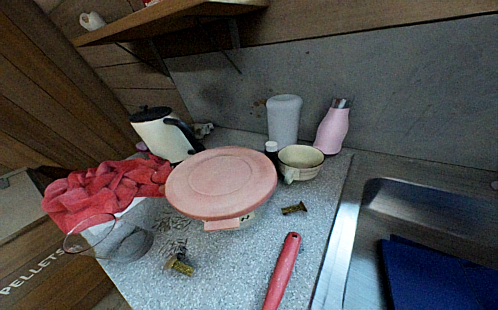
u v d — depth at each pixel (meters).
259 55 0.420
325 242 0.286
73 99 0.935
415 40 0.274
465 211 0.345
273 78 0.448
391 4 0.261
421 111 0.342
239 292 0.244
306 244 0.287
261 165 0.299
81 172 0.511
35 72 0.797
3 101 0.753
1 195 0.659
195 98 0.682
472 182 0.343
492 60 0.252
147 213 0.390
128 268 0.293
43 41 0.785
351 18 0.294
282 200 0.371
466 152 0.358
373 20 0.283
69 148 0.995
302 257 0.271
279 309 0.223
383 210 0.460
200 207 0.236
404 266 0.336
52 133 0.915
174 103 0.799
